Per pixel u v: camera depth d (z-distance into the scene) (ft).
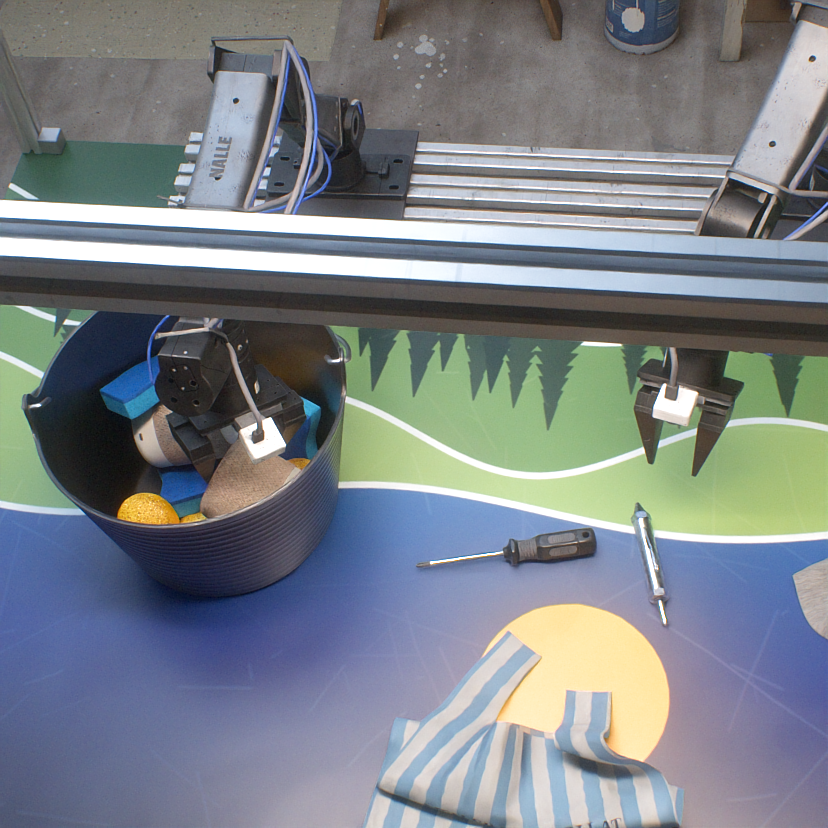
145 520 5.099
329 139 5.368
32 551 5.362
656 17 9.851
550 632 4.989
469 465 5.414
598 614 5.012
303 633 5.069
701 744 4.711
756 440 5.367
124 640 5.114
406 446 5.488
